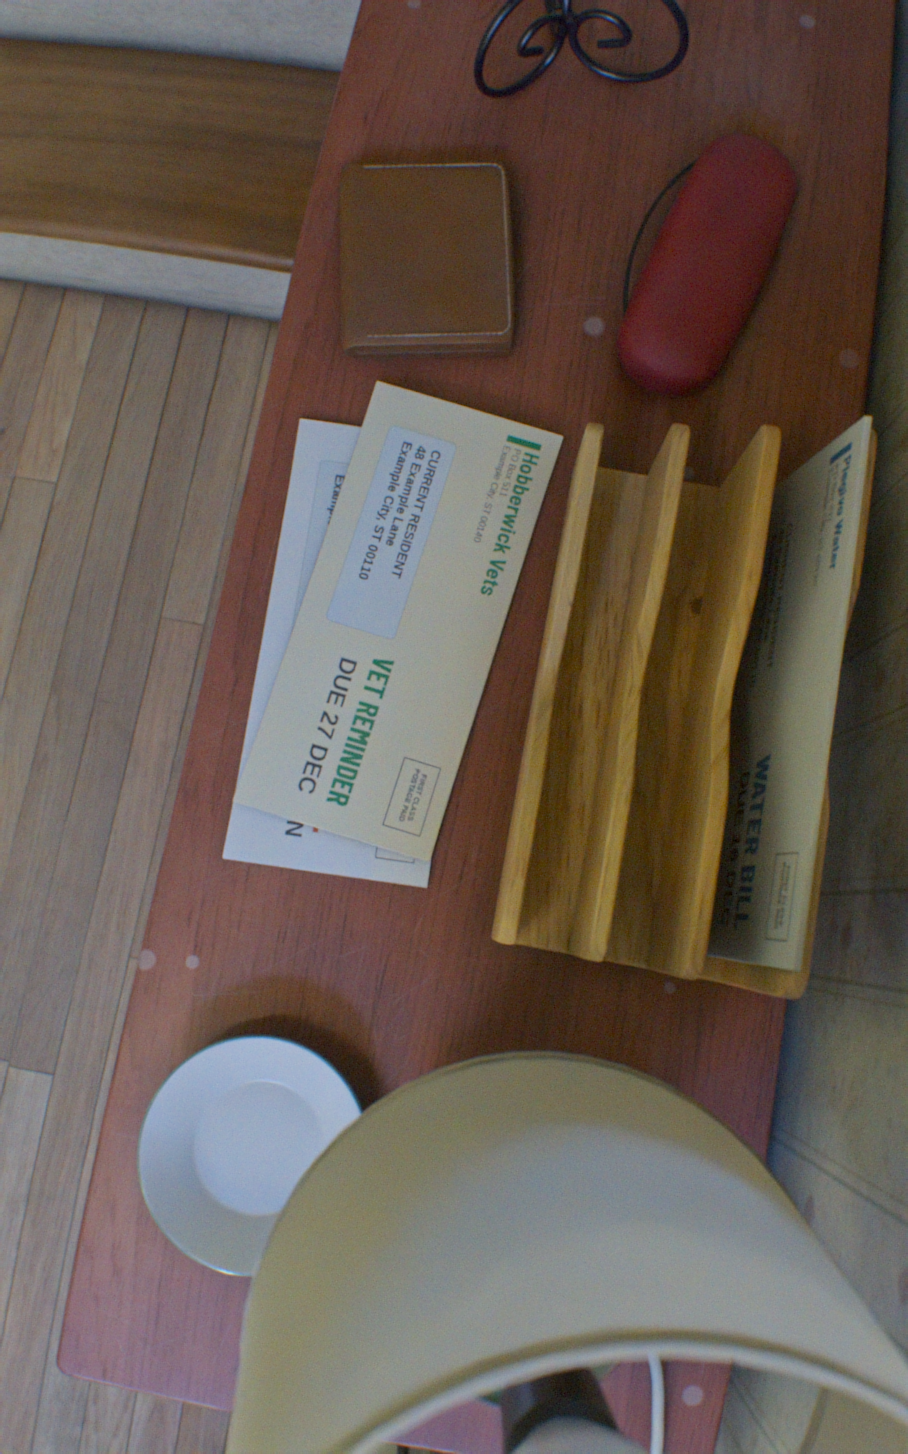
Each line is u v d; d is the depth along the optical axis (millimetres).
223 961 535
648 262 560
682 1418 504
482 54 556
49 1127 1288
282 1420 206
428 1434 502
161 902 539
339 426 575
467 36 617
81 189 1268
